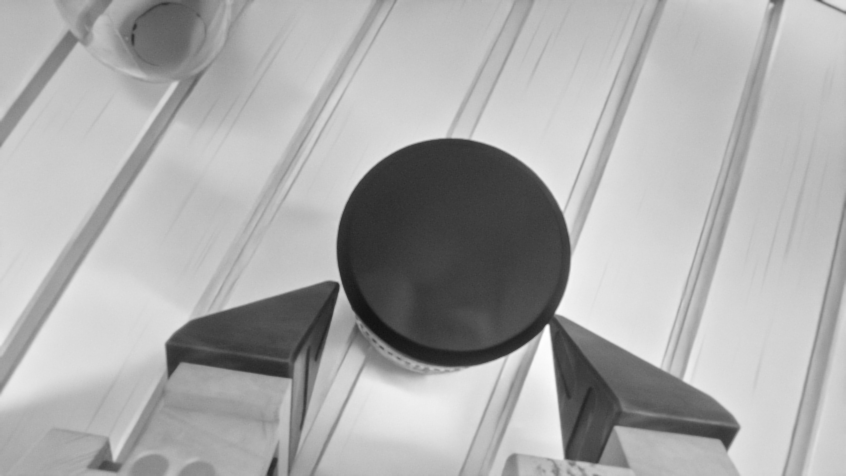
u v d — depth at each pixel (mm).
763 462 211
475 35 254
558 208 150
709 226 249
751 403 217
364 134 237
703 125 250
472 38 254
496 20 257
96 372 203
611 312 223
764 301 229
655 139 246
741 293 229
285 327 120
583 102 249
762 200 241
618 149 243
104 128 230
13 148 225
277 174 233
